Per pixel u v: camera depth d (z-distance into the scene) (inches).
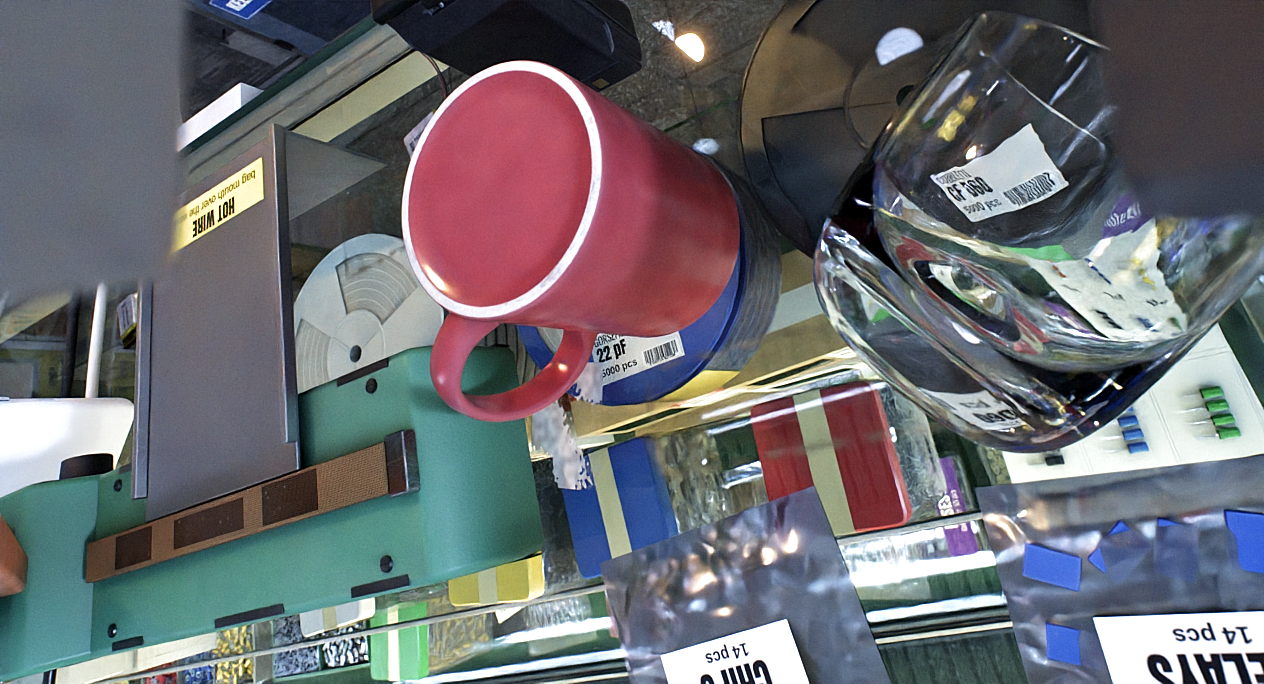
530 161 8.66
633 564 10.88
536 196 8.49
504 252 8.56
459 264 8.89
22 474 16.92
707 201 10.28
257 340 12.68
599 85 12.78
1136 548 7.69
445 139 9.48
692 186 9.96
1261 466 7.57
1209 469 7.78
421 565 10.07
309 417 11.90
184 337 13.85
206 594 12.26
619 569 10.98
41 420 16.94
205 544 12.18
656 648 10.18
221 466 12.44
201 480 12.64
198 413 13.10
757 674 9.31
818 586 9.34
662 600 10.24
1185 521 7.61
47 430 17.09
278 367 11.89
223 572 12.16
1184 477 7.87
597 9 11.82
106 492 14.47
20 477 16.90
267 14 71.41
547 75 8.71
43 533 13.90
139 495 13.25
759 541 9.91
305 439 11.83
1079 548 8.01
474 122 9.28
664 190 9.18
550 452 12.08
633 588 10.70
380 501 10.71
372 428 11.11
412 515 10.35
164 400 13.74
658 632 10.21
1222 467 7.73
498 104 9.13
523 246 8.43
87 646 13.62
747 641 9.46
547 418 12.25
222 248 13.84
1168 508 7.80
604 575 11.09
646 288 9.40
